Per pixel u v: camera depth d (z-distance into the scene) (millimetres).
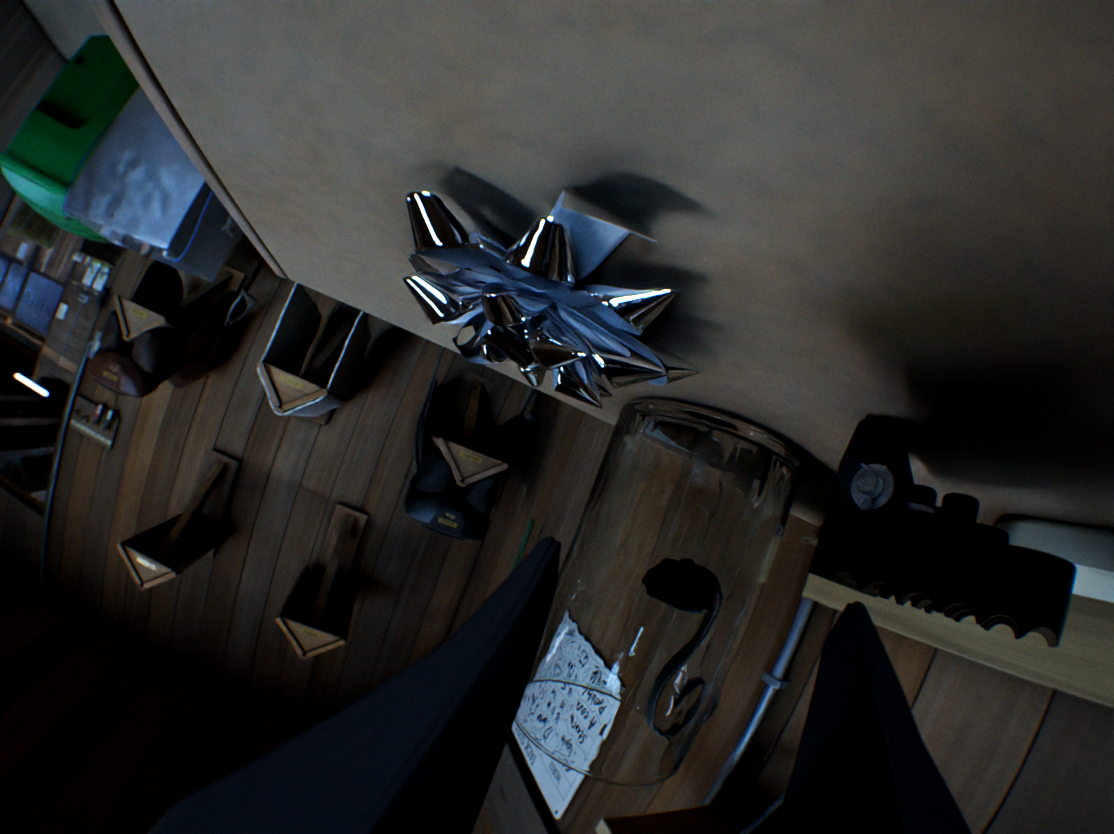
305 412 1298
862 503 113
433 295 117
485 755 59
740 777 433
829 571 105
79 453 1202
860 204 57
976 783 193
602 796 625
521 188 96
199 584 1434
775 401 163
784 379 140
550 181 89
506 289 130
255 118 87
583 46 50
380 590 1725
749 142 57
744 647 539
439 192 93
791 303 96
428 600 1800
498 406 1882
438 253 121
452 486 1543
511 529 1613
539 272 102
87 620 1167
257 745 1224
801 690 429
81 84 543
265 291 1508
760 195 68
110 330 873
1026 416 76
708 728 522
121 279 1244
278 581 1567
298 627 1136
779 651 485
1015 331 57
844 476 123
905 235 57
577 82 58
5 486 1030
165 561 1062
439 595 1817
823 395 137
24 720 540
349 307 1641
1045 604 52
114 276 1226
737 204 73
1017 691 204
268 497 1551
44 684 723
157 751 883
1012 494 121
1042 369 59
